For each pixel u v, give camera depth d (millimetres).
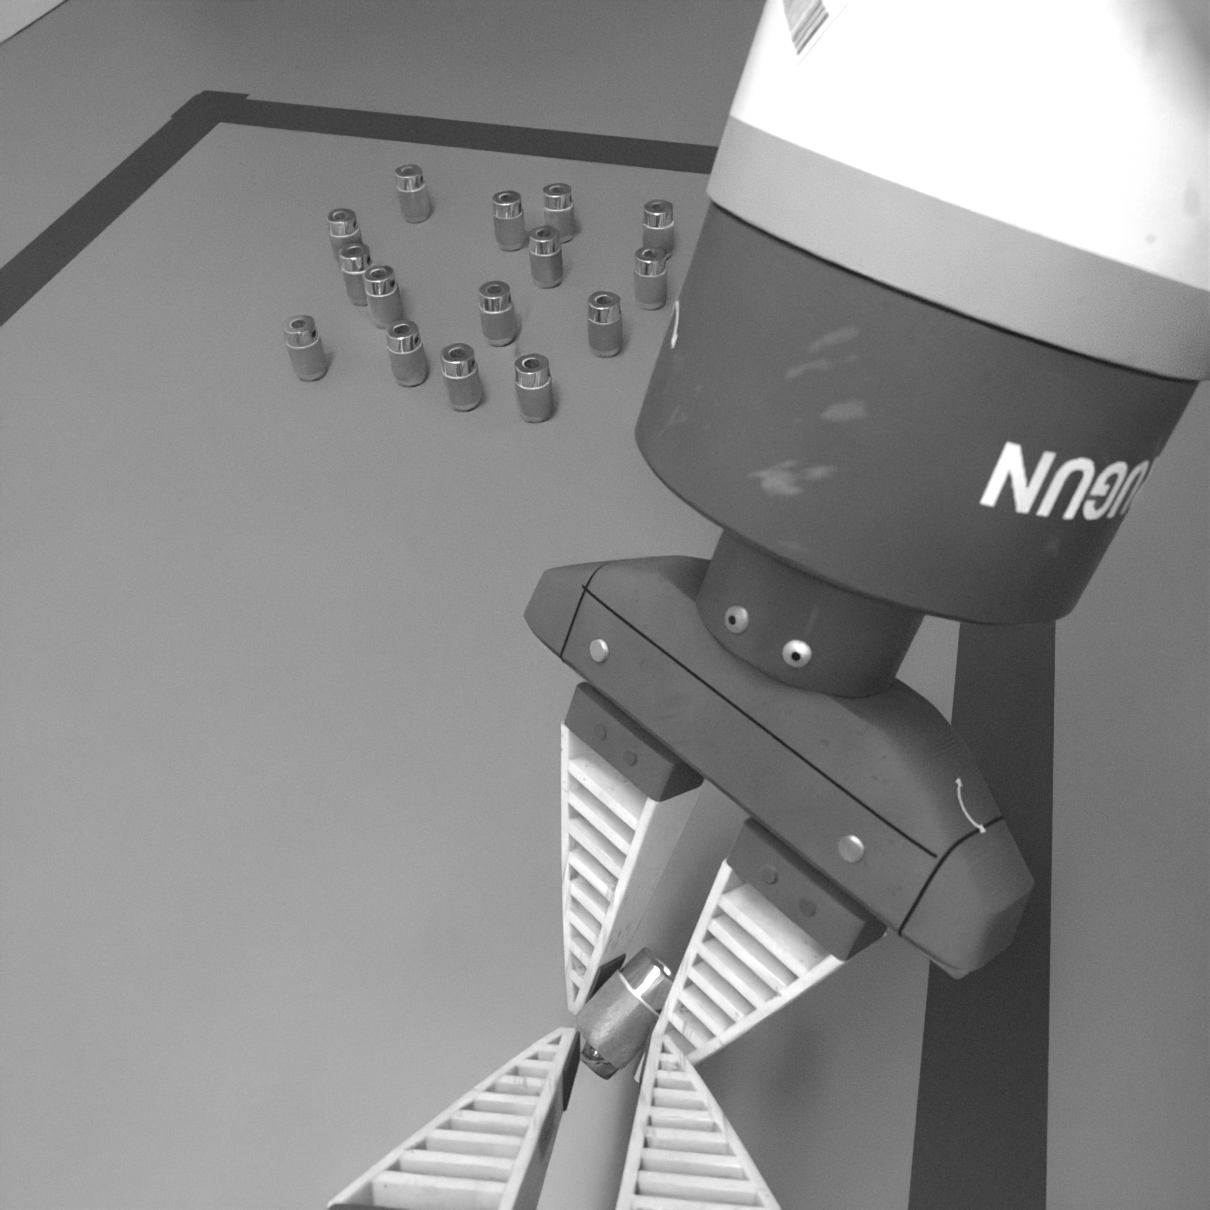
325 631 508
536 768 455
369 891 422
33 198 784
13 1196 356
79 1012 395
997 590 206
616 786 303
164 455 594
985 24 168
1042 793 439
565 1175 354
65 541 554
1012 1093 365
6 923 418
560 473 573
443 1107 369
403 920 413
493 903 417
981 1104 363
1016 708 466
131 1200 354
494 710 475
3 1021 394
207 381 636
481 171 786
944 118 173
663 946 403
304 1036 386
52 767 464
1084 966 392
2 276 718
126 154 823
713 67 884
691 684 267
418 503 562
